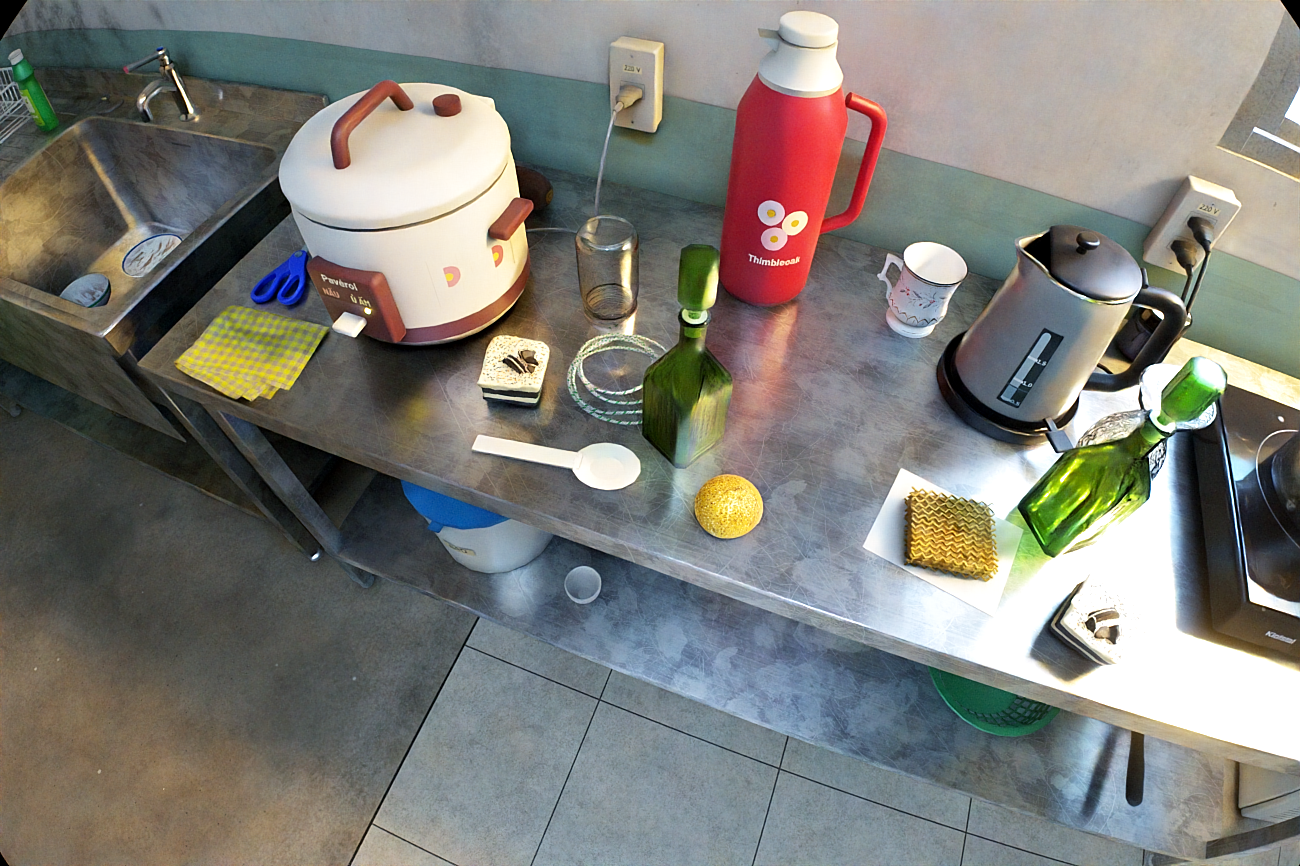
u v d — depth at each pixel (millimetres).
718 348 863
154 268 943
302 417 786
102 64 1236
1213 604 648
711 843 1238
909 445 780
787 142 701
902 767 1139
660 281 934
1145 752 1143
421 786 1283
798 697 1209
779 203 764
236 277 929
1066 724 1178
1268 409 744
